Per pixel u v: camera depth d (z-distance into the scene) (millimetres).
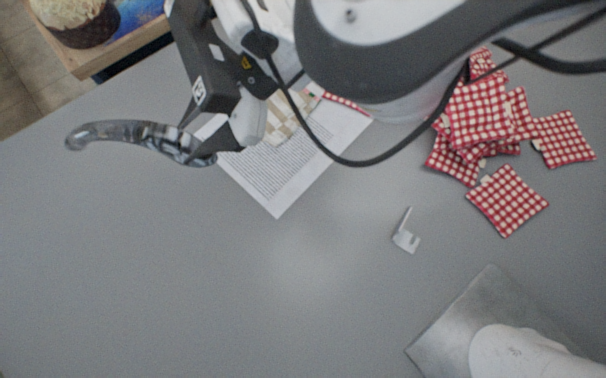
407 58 115
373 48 115
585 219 597
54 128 686
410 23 107
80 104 707
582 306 542
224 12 192
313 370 513
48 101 1746
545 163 634
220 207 616
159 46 1036
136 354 525
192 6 230
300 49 146
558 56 737
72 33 665
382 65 119
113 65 976
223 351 525
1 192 633
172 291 561
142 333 537
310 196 621
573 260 570
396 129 673
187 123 355
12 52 1877
